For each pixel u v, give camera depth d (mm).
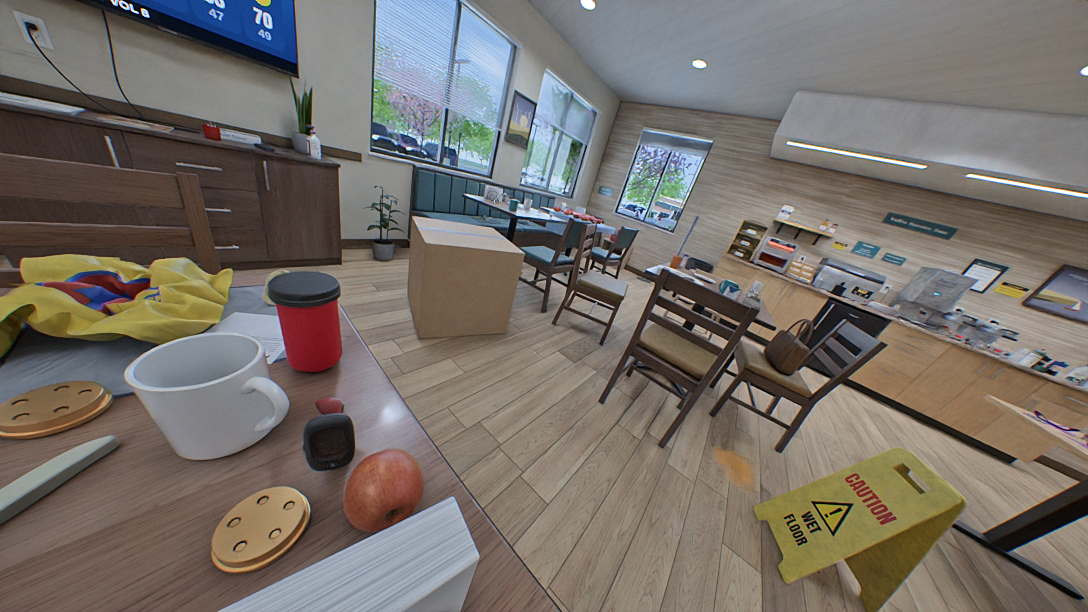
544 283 3147
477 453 1091
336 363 371
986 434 2342
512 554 235
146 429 231
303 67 1731
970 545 1303
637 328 1391
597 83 3930
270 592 100
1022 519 1250
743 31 2125
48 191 462
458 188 2992
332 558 115
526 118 3304
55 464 184
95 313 283
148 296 315
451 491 269
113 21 1175
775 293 3212
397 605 108
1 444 190
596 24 2665
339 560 115
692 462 1351
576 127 4055
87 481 189
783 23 1912
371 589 110
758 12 1895
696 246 4284
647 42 2701
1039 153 1841
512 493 985
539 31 2867
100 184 502
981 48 1545
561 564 823
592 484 1105
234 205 1538
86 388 230
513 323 2132
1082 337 2271
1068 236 2230
